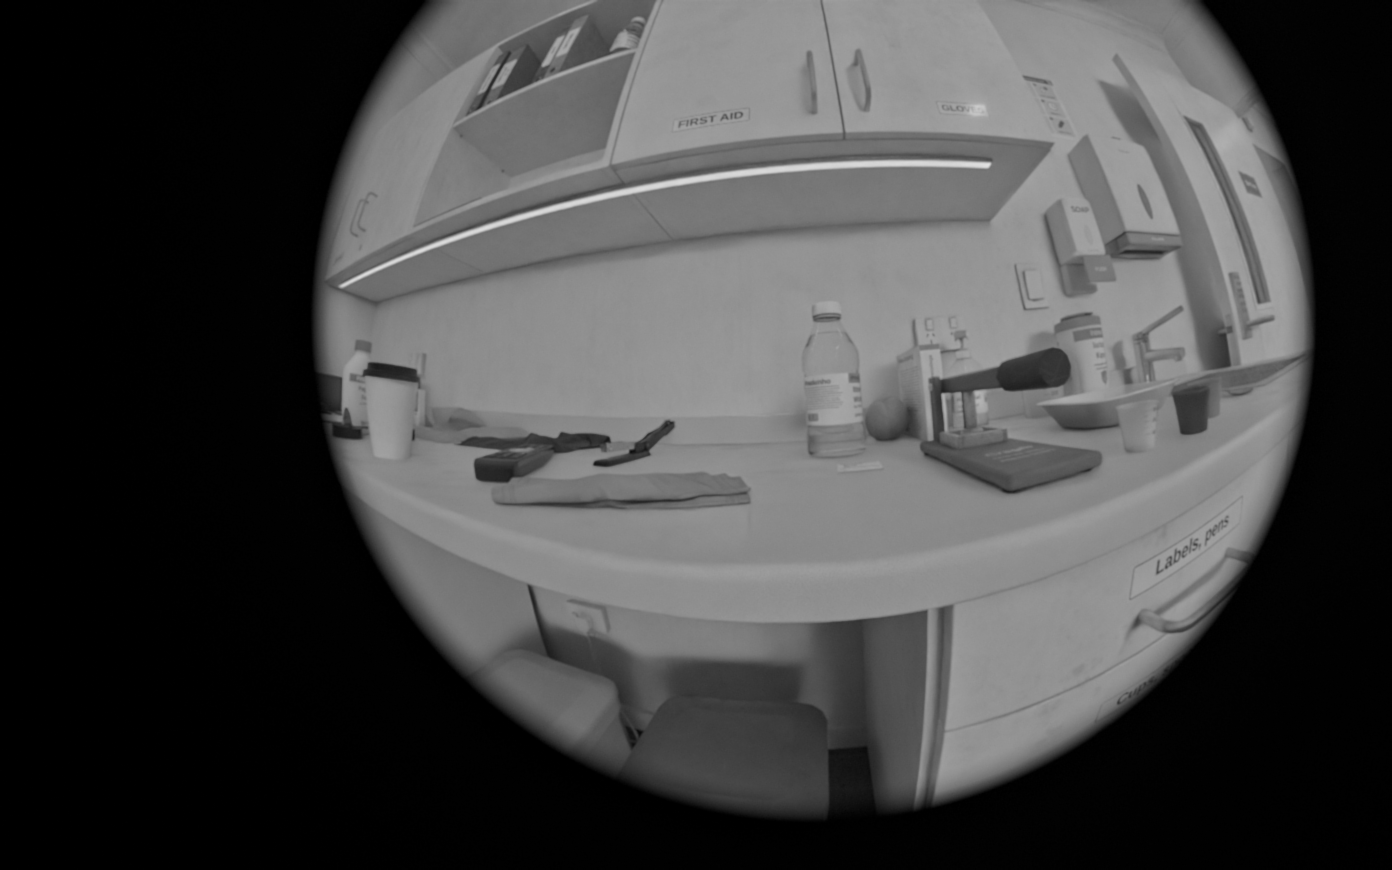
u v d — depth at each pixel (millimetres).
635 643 611
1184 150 716
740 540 184
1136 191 735
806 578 144
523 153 818
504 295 824
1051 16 1093
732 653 612
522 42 726
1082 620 143
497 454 292
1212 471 141
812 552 164
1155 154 907
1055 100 946
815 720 358
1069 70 993
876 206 760
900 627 243
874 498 258
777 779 225
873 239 829
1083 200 748
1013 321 778
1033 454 252
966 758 117
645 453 520
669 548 166
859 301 796
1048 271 804
